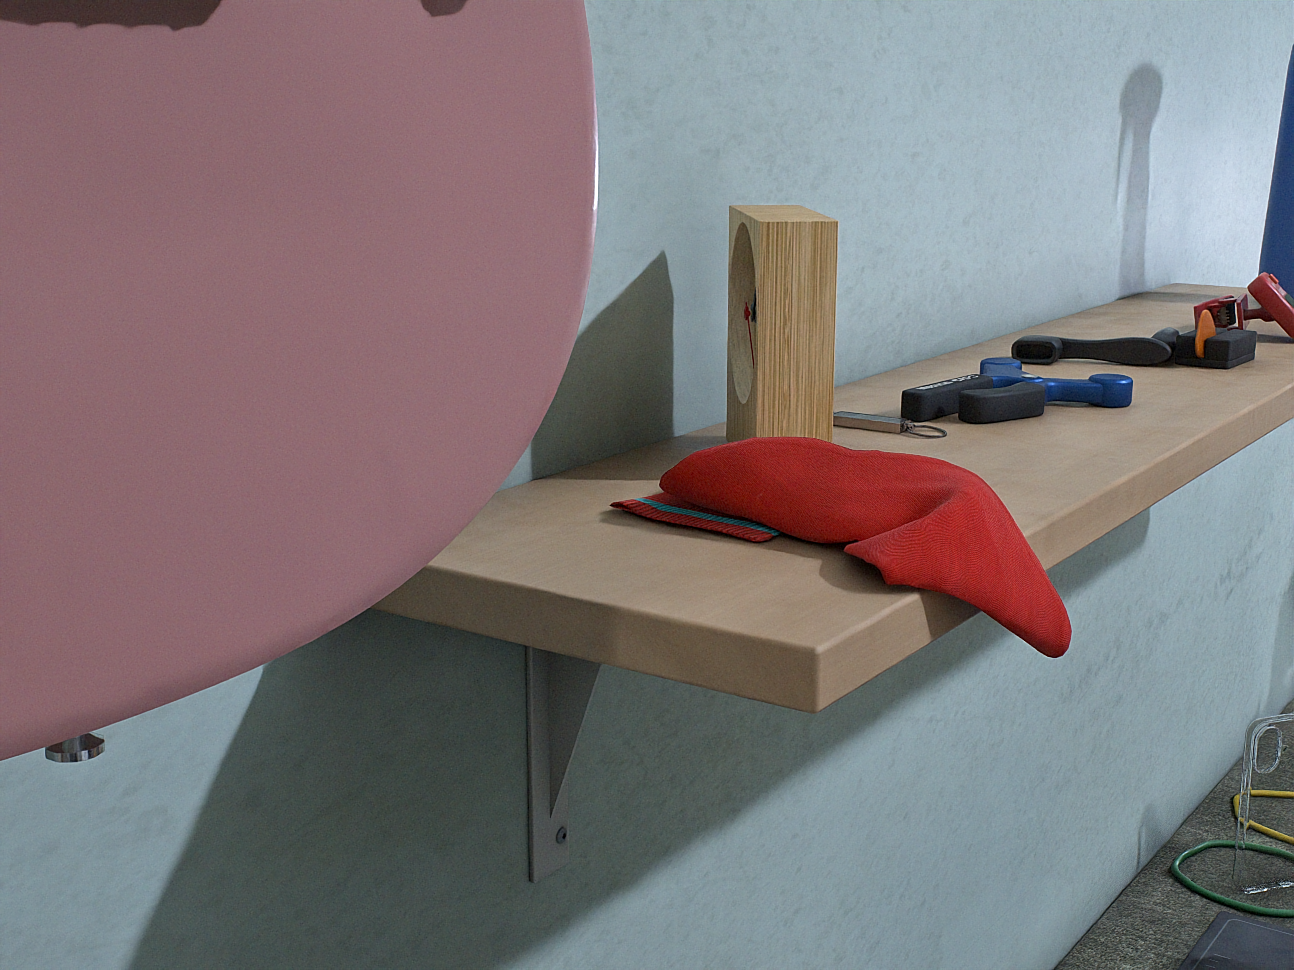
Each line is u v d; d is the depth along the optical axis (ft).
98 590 1.063
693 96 2.346
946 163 3.049
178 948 1.768
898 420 2.450
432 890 2.107
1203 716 5.042
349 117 1.191
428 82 1.254
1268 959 4.187
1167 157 4.064
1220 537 4.926
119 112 1.031
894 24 2.810
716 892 2.711
